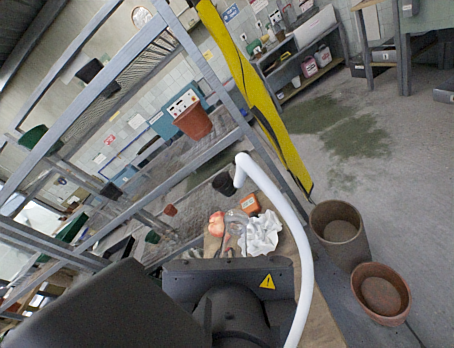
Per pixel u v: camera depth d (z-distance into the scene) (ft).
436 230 2.525
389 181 3.450
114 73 1.382
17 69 7.049
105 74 1.374
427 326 1.969
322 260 3.226
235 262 0.449
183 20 7.363
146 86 8.565
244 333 0.277
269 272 0.443
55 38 6.858
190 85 7.123
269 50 7.086
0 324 3.548
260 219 1.713
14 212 3.623
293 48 7.219
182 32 1.312
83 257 2.606
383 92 5.290
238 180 0.244
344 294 2.695
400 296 1.790
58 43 6.973
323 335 0.980
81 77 1.912
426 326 1.974
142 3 6.800
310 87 8.640
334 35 7.735
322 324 1.017
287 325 0.370
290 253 1.440
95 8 6.600
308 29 6.777
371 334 2.219
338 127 5.452
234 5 7.343
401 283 1.673
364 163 4.067
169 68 8.306
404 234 2.743
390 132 4.194
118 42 7.381
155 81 8.513
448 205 2.625
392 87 5.197
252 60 7.914
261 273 0.444
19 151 9.123
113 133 9.561
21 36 6.416
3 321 3.556
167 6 1.209
